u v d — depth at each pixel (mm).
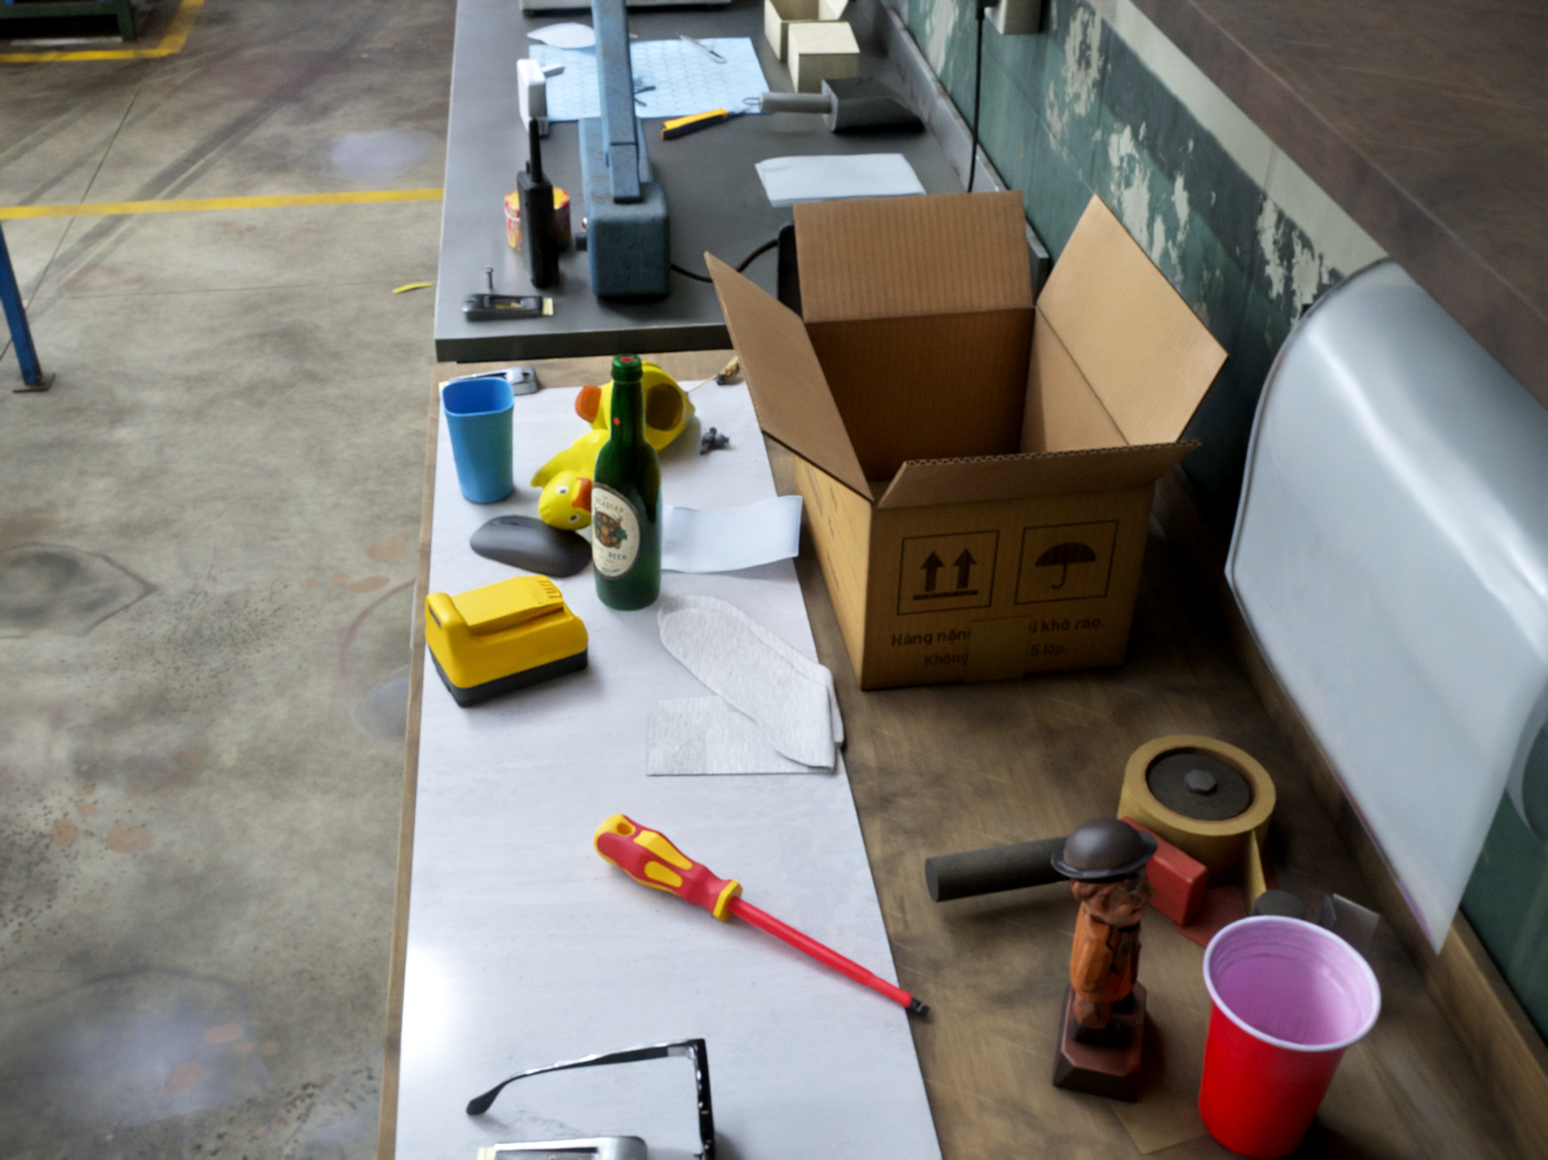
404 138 4509
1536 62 703
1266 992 978
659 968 1075
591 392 1580
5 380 3410
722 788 1213
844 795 1208
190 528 2970
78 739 2507
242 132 4543
